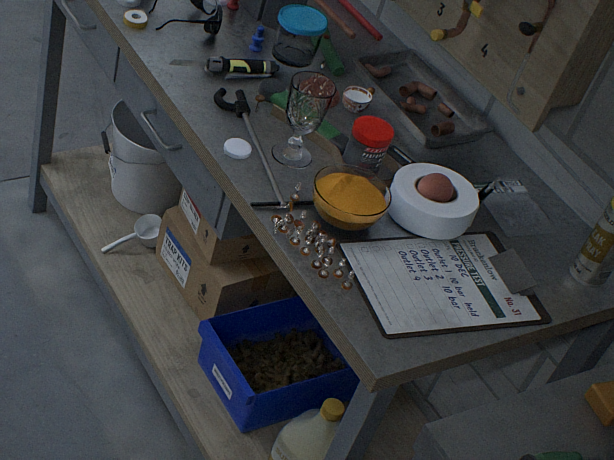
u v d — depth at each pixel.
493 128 2.144
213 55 2.177
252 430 2.410
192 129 1.991
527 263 1.864
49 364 2.690
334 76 2.194
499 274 1.821
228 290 2.507
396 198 1.867
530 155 2.069
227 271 2.522
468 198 1.876
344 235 1.838
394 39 2.340
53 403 2.605
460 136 2.050
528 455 1.524
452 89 2.167
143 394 2.670
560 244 1.917
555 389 1.656
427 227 1.846
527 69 1.848
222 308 2.549
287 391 2.339
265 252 2.567
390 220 1.888
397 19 2.340
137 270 2.718
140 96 2.230
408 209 1.847
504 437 1.569
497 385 2.298
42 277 2.904
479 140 2.113
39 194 3.035
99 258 2.727
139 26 2.200
